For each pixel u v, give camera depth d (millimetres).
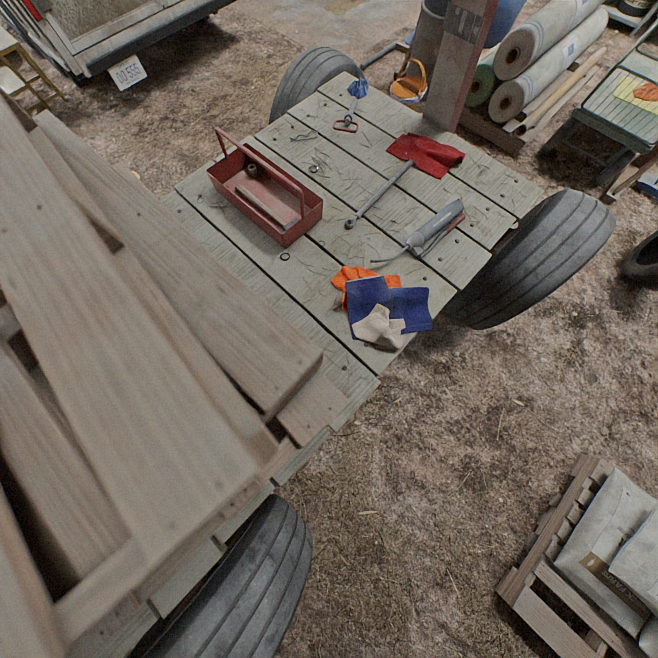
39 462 346
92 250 302
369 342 776
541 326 1615
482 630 1167
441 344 1589
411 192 946
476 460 1391
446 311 1654
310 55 1202
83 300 282
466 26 703
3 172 344
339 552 1274
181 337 379
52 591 598
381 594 1218
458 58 786
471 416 1460
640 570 962
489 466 1380
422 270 847
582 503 1212
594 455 1385
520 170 2010
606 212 934
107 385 253
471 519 1307
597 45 2527
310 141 1032
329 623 1187
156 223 465
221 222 916
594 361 1543
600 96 1694
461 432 1436
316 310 809
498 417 1456
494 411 1466
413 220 905
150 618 581
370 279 771
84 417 244
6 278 292
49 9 1560
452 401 1487
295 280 841
